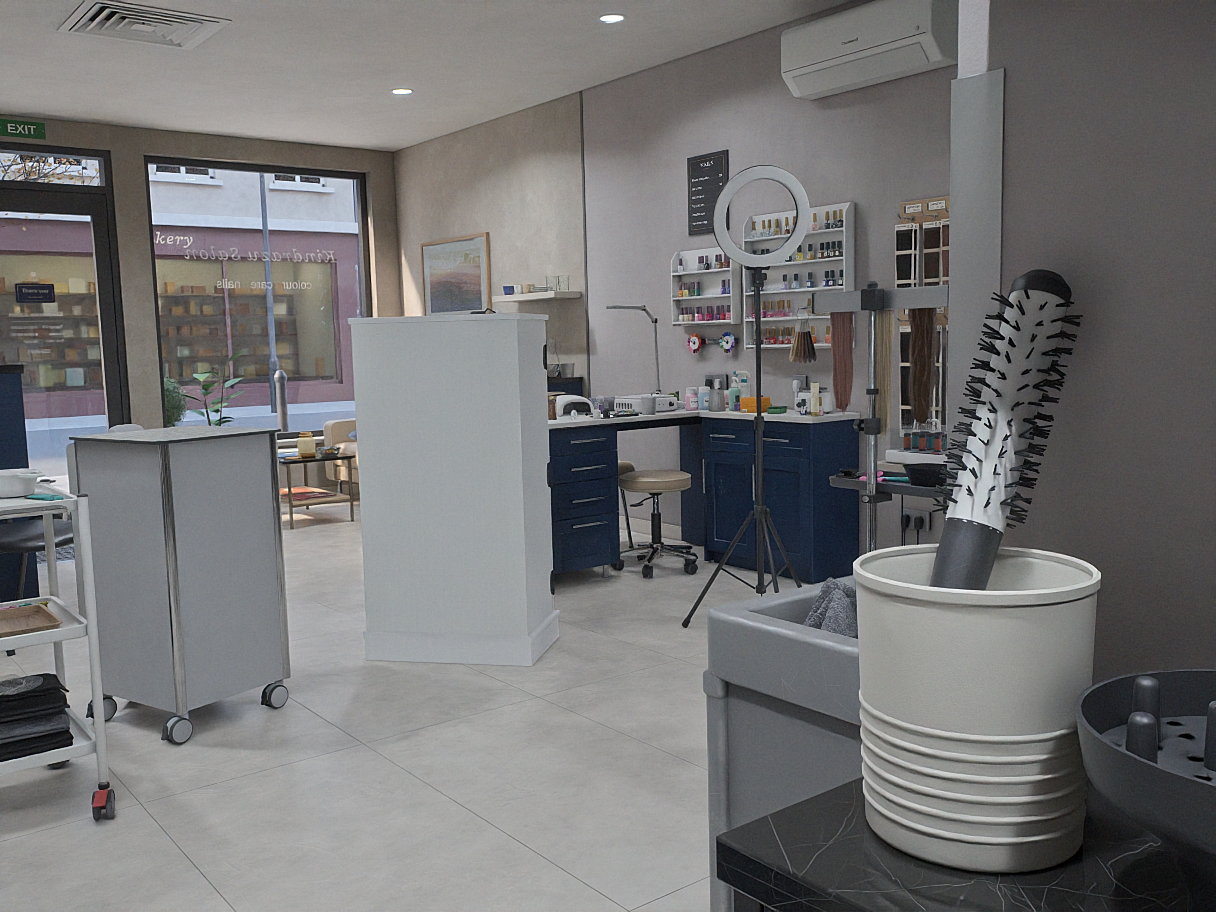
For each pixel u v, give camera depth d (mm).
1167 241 473
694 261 5788
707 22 5125
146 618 3184
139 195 7258
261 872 2374
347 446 7692
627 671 3722
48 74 5812
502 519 3770
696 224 5749
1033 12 512
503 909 2190
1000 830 415
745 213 5481
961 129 545
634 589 4931
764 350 5459
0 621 2750
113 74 5835
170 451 3086
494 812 2639
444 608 3851
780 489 5015
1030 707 409
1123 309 490
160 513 3092
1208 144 457
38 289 6955
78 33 5056
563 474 4927
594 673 3709
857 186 4921
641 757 2958
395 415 3809
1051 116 509
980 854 418
